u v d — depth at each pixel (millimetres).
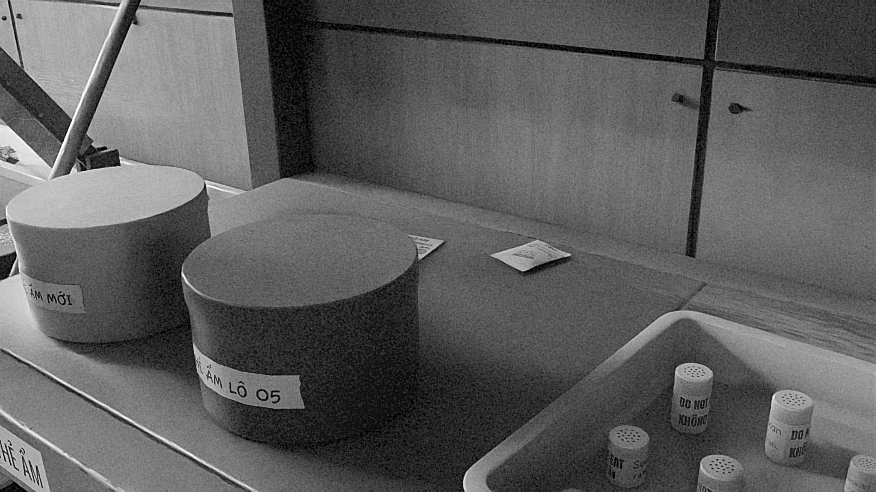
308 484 429
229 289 446
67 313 557
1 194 1038
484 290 629
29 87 934
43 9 1150
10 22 1214
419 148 822
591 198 723
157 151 1092
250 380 445
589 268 661
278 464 444
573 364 530
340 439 463
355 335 442
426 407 490
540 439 408
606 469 421
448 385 511
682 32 629
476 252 694
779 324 571
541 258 668
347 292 438
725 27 609
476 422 475
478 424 473
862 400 454
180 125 1044
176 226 564
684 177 666
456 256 688
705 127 646
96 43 1098
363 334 445
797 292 616
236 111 970
